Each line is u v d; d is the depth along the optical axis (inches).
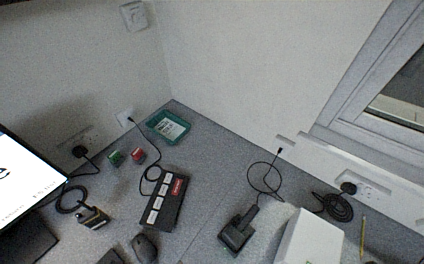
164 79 41.66
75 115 29.40
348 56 19.92
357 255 26.39
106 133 35.67
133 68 33.95
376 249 26.95
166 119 41.89
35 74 23.32
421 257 26.59
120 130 38.12
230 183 32.75
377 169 25.29
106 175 33.10
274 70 25.92
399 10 17.94
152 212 27.87
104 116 33.64
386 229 28.66
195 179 33.07
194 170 34.20
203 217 29.02
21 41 21.15
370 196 28.11
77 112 29.43
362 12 17.32
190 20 29.12
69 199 30.29
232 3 23.68
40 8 21.18
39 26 21.73
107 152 36.18
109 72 30.65
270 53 24.76
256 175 33.85
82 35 25.33
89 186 31.74
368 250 26.83
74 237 26.90
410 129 24.07
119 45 29.95
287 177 33.73
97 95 30.79
